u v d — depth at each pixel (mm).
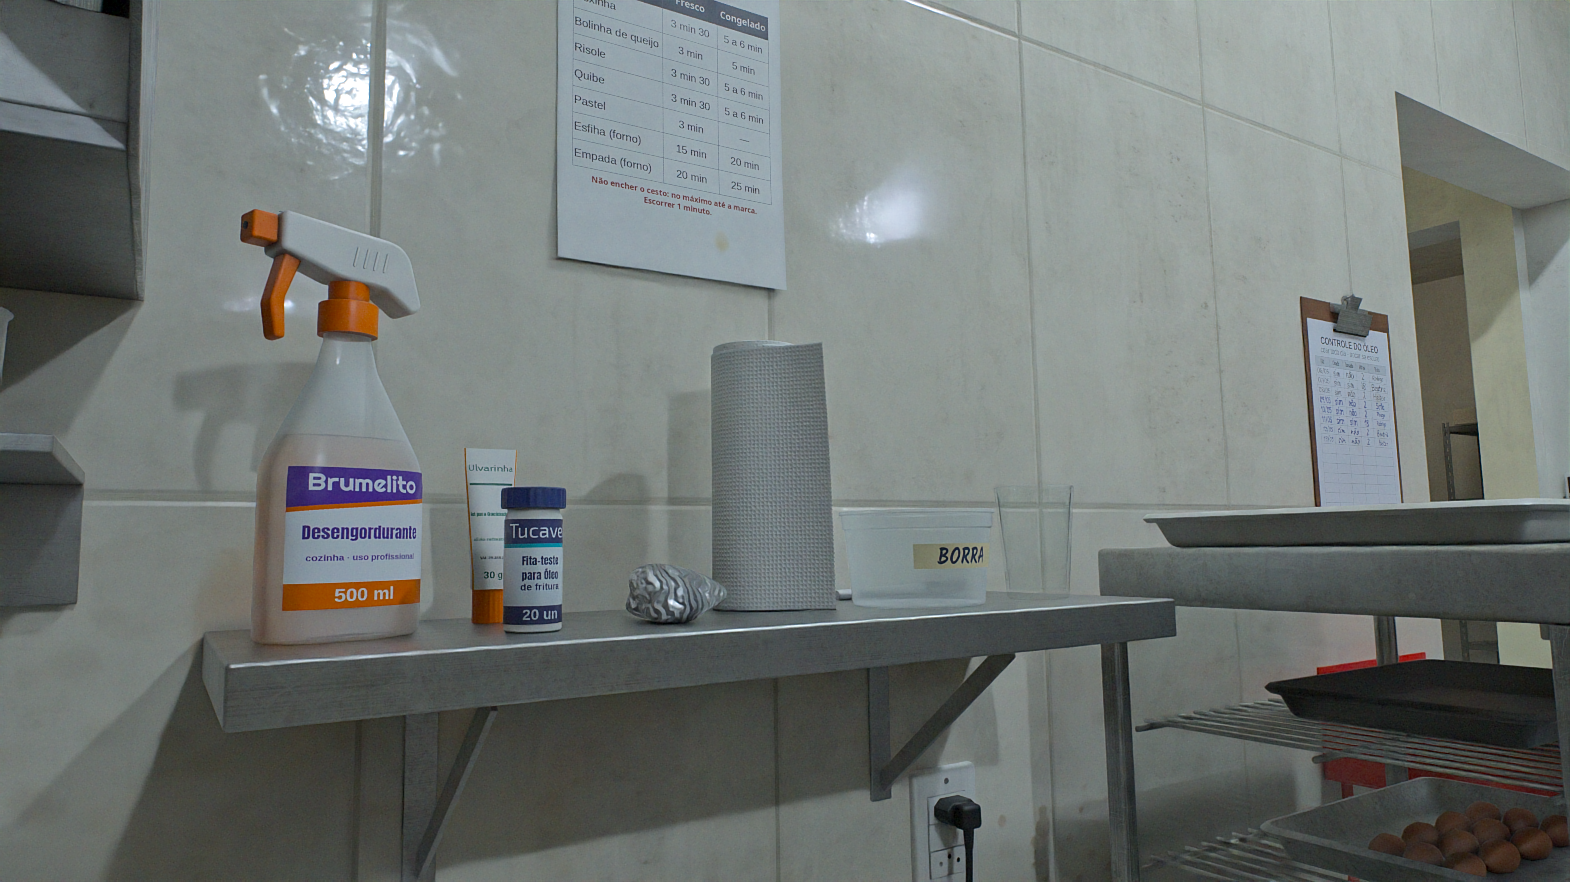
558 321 758
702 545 806
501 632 567
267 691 436
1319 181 1389
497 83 751
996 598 826
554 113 774
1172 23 1235
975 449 981
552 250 762
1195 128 1239
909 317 952
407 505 557
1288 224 1334
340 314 548
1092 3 1152
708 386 824
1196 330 1199
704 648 554
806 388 711
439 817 616
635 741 759
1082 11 1141
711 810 787
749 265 853
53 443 404
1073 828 1003
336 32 691
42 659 569
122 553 594
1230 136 1280
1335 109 1433
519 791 707
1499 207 2111
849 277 917
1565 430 2036
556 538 572
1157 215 1179
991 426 996
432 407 701
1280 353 1293
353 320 550
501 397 729
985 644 669
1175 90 1224
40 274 550
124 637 591
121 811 582
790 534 714
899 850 883
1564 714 606
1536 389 2070
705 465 815
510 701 493
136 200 438
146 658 596
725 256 841
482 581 640
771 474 717
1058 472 1043
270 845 621
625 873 744
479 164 737
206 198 637
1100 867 1018
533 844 709
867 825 867
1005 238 1034
